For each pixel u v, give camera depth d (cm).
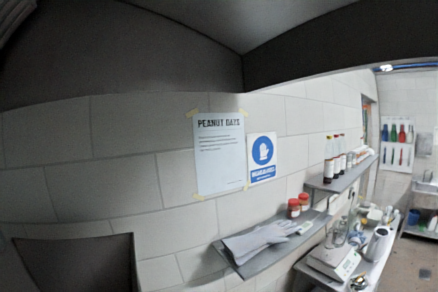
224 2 34.3
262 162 72.4
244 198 69.1
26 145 26.0
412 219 137.0
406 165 174.8
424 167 144.3
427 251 83.8
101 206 41.0
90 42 32.0
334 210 118.0
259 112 70.8
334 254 81.7
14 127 22.5
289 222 66.6
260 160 71.8
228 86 56.4
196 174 57.6
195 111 56.3
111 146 43.0
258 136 70.5
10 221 18.0
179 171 54.6
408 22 12.7
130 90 40.5
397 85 178.0
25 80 21.2
